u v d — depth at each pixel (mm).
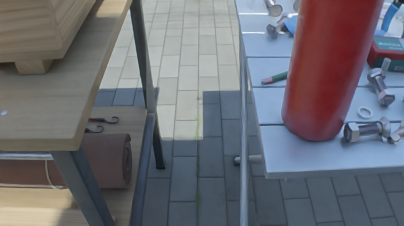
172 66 1709
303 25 313
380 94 431
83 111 350
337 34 289
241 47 789
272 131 406
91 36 463
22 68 391
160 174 1217
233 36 1923
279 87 473
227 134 1359
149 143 948
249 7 654
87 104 363
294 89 361
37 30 355
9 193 799
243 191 816
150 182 1191
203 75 1650
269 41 558
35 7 336
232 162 1254
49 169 738
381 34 578
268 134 402
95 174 741
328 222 1059
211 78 1631
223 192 1158
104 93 1560
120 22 509
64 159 382
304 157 375
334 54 304
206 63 1725
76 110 349
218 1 2278
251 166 1239
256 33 581
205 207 1115
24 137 321
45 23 350
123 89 1579
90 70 402
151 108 1030
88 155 745
